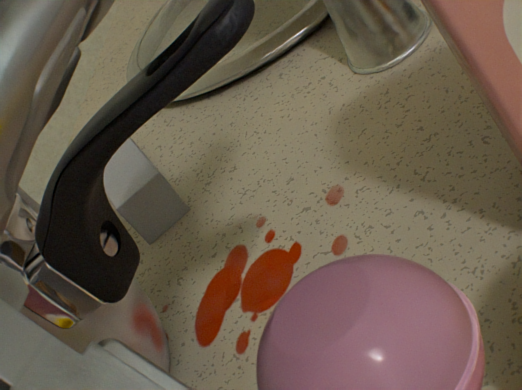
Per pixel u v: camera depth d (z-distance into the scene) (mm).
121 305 333
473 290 304
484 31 241
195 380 355
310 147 422
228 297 378
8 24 134
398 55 427
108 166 466
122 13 706
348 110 425
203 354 363
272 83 485
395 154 381
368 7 418
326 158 408
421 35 428
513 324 284
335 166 400
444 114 380
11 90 132
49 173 891
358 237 358
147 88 238
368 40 425
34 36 137
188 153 485
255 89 491
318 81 459
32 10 138
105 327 324
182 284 405
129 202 431
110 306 328
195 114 511
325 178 398
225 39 221
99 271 295
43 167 887
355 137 406
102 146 255
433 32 429
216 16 220
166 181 438
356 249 354
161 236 443
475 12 238
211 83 503
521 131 259
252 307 364
